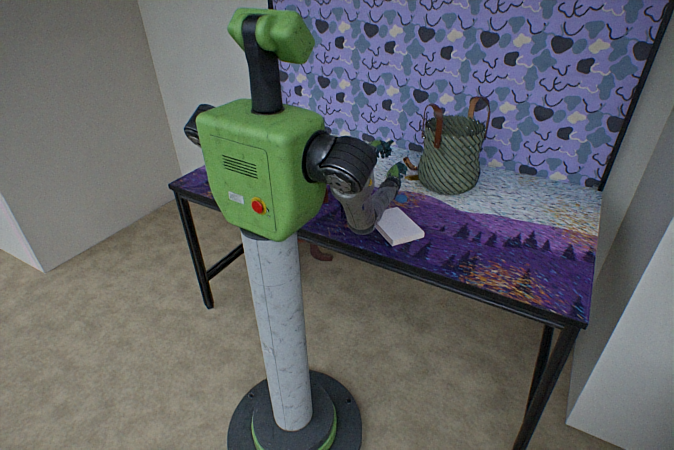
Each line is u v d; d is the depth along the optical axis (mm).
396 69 1931
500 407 1764
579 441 1638
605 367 1472
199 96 2743
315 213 1097
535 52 1614
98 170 2674
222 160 982
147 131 2910
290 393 1420
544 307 1184
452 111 1895
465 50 1739
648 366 1387
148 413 1769
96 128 2589
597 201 1660
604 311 1613
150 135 2940
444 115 1923
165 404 1803
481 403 1781
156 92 2890
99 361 1998
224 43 2420
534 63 1634
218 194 1061
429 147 1654
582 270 1314
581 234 1475
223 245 2760
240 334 2122
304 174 940
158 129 2984
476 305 2263
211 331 2142
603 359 1460
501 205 1647
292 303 1206
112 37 2525
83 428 1719
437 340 2068
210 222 2995
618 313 1395
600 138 1646
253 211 1012
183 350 2044
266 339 1280
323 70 2130
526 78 1674
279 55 916
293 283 1174
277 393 1429
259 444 1550
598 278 1949
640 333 1344
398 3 1782
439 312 2225
